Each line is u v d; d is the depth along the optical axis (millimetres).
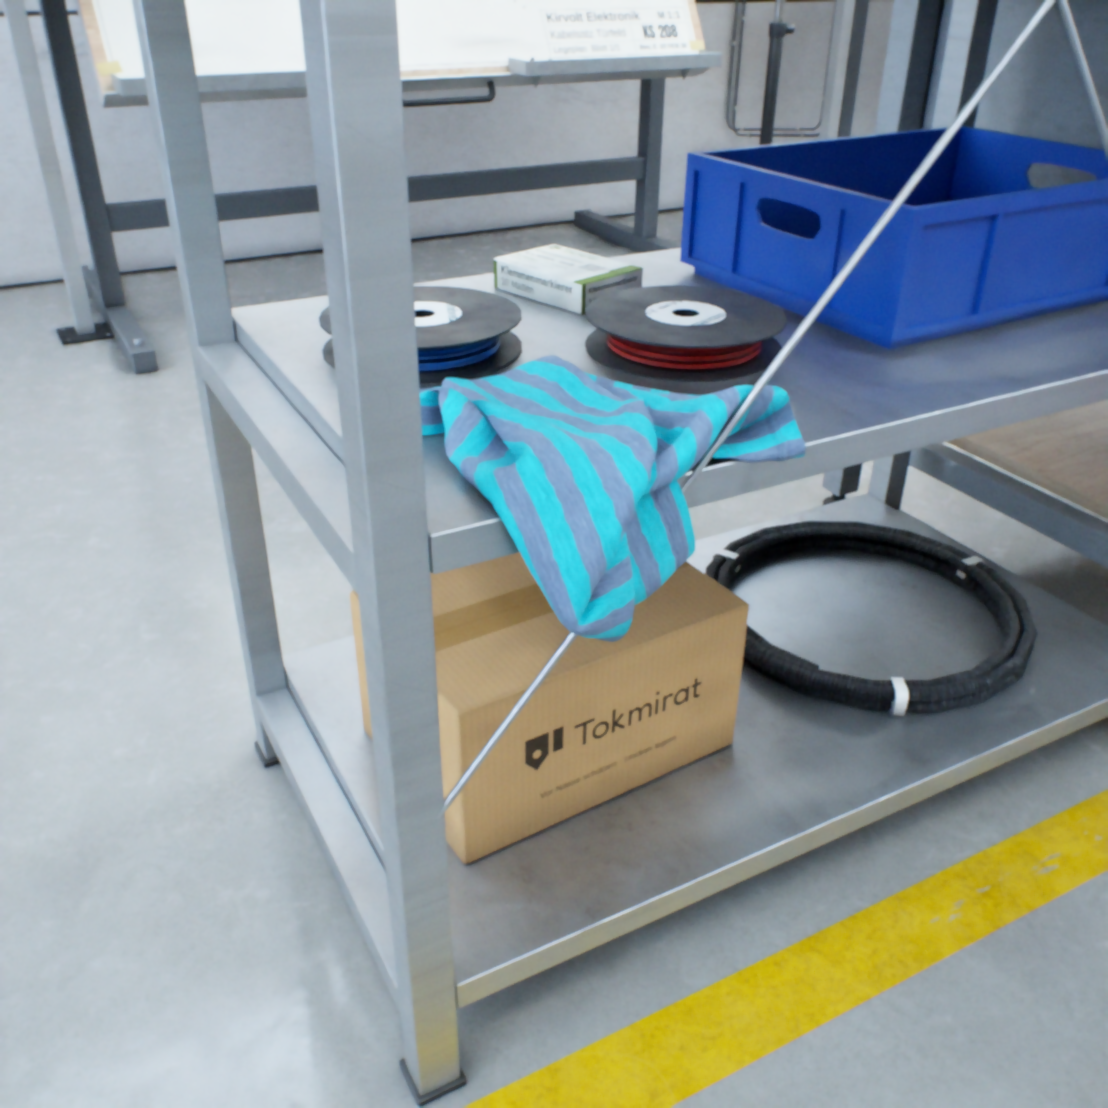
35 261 2873
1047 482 1439
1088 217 963
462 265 3108
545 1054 901
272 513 1750
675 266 1141
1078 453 1500
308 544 1661
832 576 1357
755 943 1003
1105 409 1645
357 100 489
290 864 1085
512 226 3504
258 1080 879
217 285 949
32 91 2251
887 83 1462
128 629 1452
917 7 1391
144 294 2827
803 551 1412
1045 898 1053
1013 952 997
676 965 981
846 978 970
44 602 1509
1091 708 1129
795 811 988
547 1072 886
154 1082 876
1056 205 933
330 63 476
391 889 770
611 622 677
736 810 988
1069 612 1288
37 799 1164
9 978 963
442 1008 821
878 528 1406
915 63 1429
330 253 537
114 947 993
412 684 661
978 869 1086
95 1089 871
